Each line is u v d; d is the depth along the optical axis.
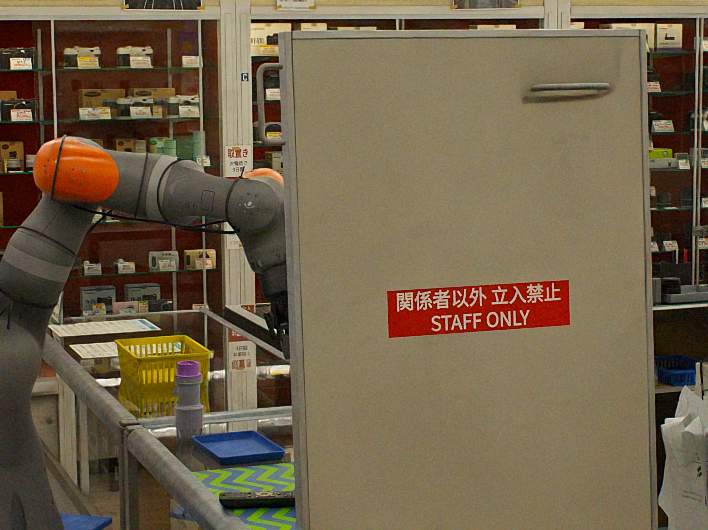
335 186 2.436
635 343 2.613
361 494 2.471
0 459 3.327
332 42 2.425
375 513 2.480
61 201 3.313
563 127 2.555
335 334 2.446
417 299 2.486
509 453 2.549
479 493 2.535
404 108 2.467
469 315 2.516
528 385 2.554
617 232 2.594
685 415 4.277
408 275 2.480
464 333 2.515
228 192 3.177
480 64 2.504
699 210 7.148
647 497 2.632
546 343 2.561
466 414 2.522
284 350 3.242
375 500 2.479
